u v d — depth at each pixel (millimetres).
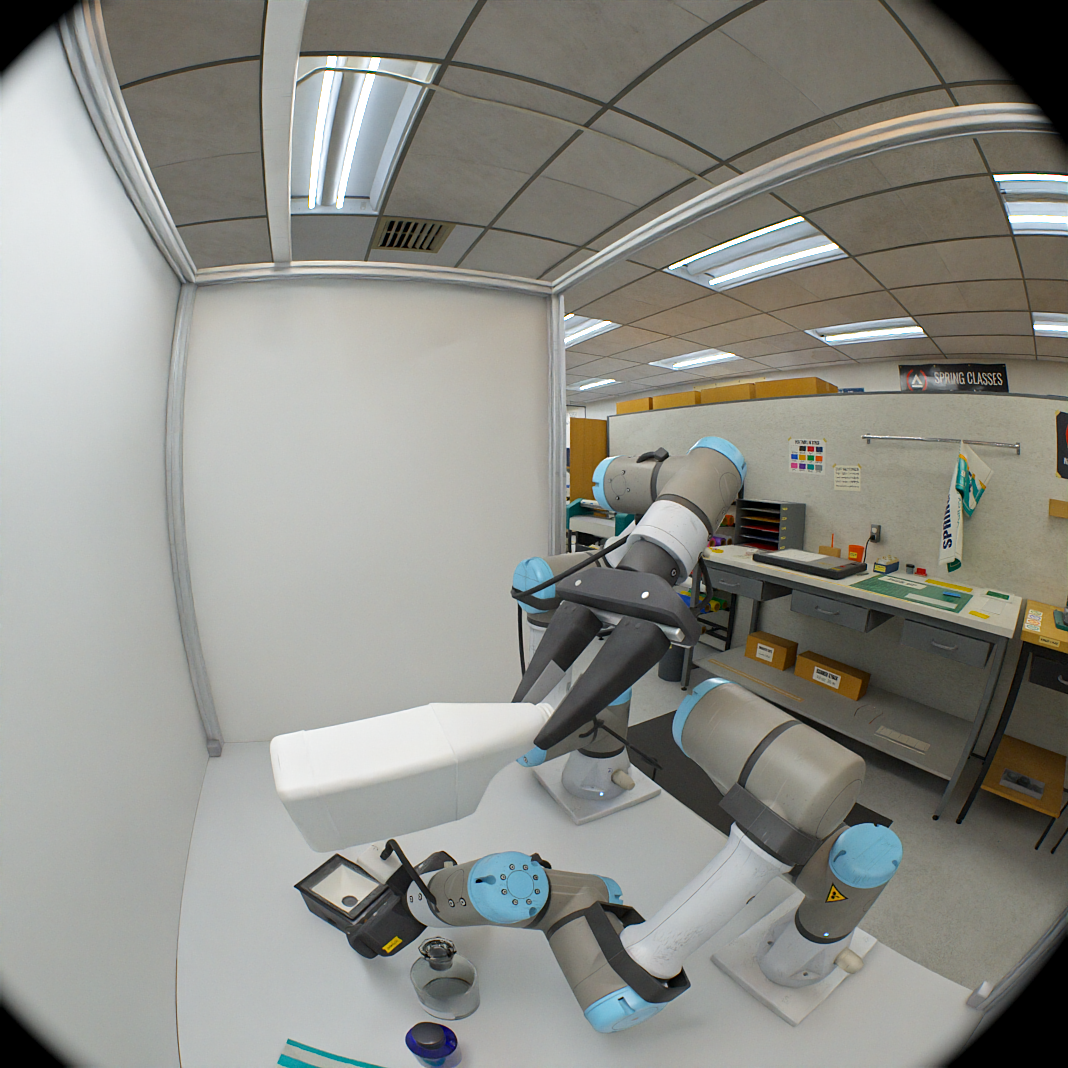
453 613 1012
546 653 382
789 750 250
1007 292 1188
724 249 2378
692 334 4115
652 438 3988
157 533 665
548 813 711
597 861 584
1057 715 773
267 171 426
